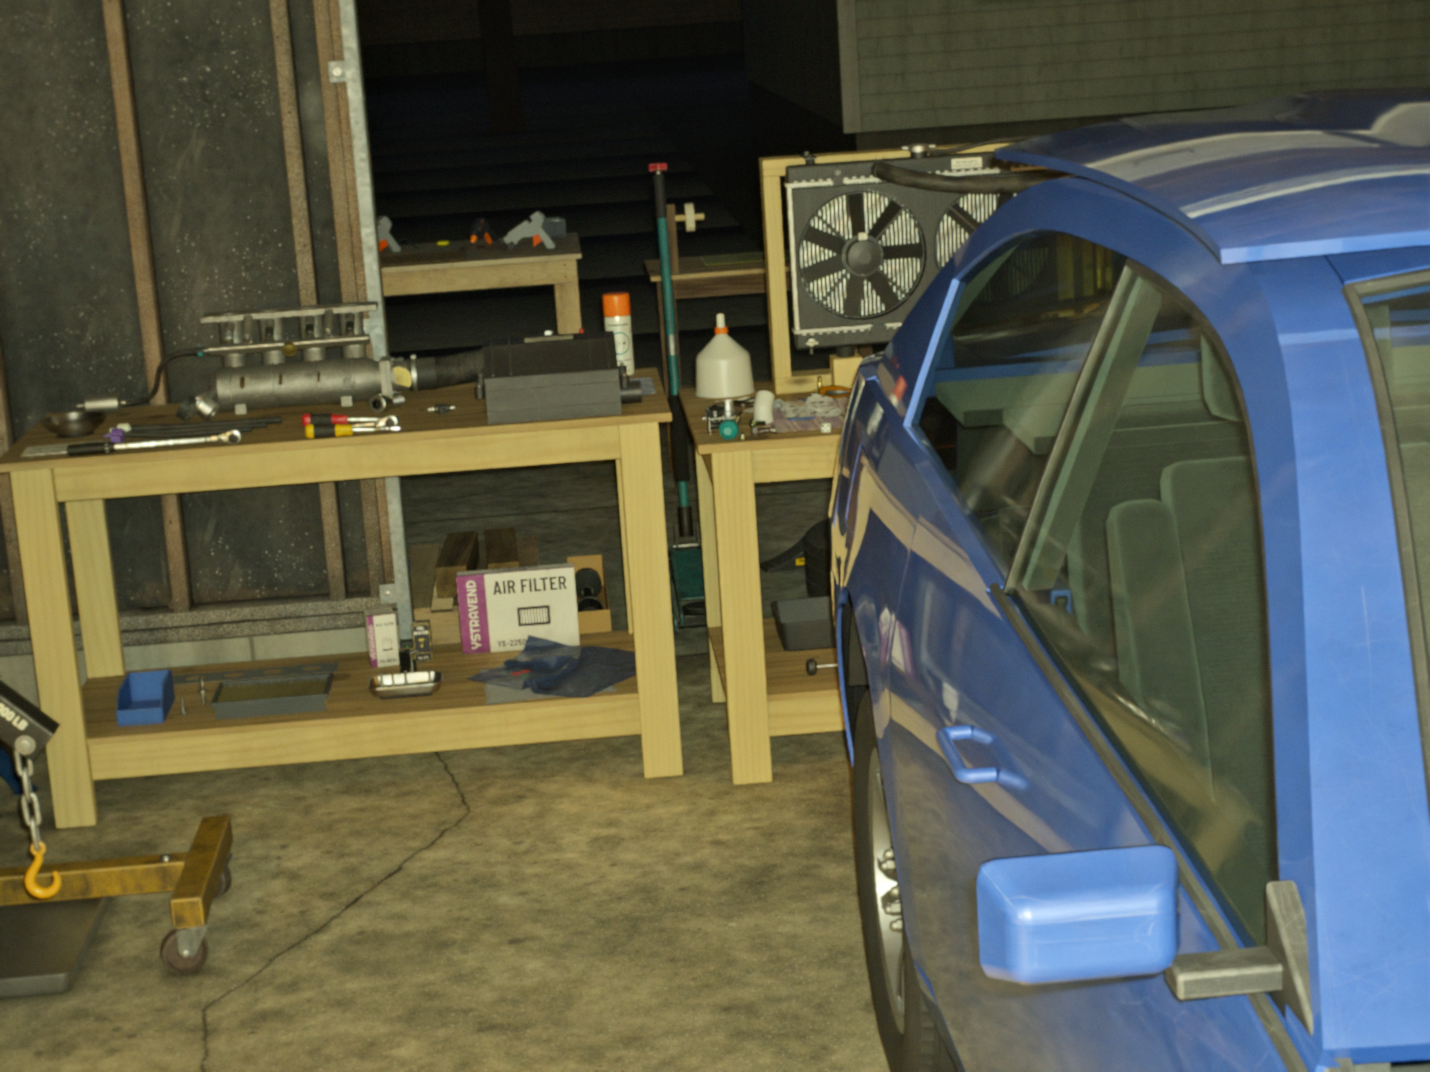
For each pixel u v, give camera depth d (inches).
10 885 193.22
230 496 256.13
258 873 208.87
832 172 230.80
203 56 246.10
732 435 216.00
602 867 205.05
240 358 232.80
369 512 254.01
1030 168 232.32
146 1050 175.39
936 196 230.80
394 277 362.91
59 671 220.28
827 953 184.52
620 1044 171.33
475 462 220.47
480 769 232.25
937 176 225.80
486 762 234.19
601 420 217.78
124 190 248.46
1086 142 120.39
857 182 232.06
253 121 247.90
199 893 186.83
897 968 152.57
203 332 252.06
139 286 247.18
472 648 242.20
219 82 246.79
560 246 374.15
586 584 287.89
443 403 230.41
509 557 278.61
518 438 220.29
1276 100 130.15
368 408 230.36
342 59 243.84
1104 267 236.13
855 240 230.76
